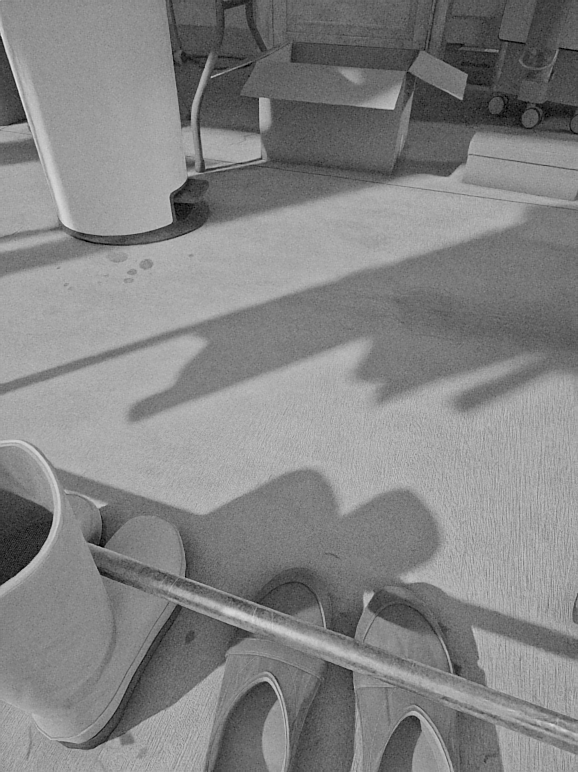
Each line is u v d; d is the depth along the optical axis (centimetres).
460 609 57.9
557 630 56.3
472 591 59.5
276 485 70.4
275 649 48.4
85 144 107.4
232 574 60.7
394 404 82.5
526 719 35.4
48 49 95.9
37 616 29.2
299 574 55.6
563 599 58.9
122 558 44.1
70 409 81.0
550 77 186.7
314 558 62.4
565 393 84.9
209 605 41.2
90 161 109.8
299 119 155.6
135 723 49.4
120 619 46.4
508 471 72.6
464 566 61.8
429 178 156.3
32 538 36.9
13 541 36.8
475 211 138.6
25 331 96.2
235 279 110.9
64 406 81.4
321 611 52.6
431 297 106.4
